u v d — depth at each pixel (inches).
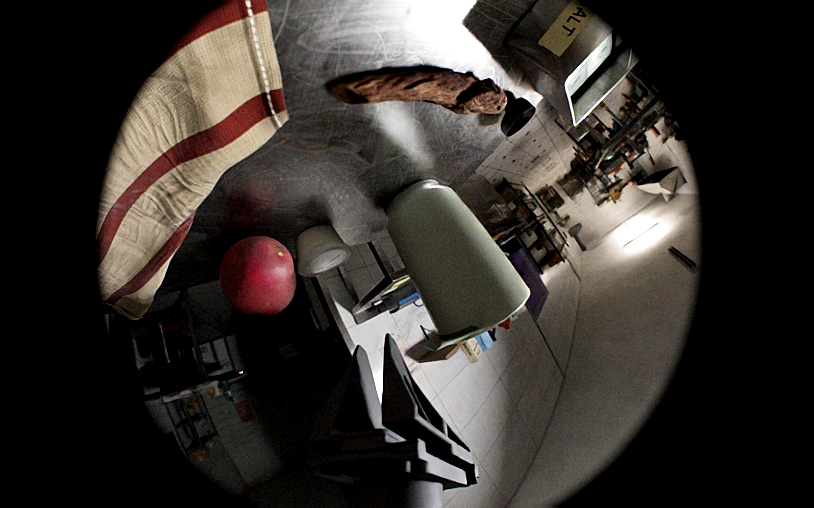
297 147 4.59
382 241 66.36
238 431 92.89
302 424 119.75
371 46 3.20
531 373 67.24
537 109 68.03
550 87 4.58
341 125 4.74
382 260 34.82
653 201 165.40
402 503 2.30
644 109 28.34
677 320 40.67
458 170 10.25
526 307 89.19
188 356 85.55
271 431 105.48
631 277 99.96
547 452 43.45
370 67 3.65
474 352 46.32
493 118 7.42
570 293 135.93
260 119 3.22
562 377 76.09
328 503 56.05
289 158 4.76
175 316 44.88
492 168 102.77
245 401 108.53
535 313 97.92
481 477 36.11
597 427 38.12
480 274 7.17
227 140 2.89
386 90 3.76
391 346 5.71
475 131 7.76
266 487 72.33
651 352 43.60
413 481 2.78
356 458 2.83
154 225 3.29
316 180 6.02
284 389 128.84
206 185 3.39
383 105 4.79
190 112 2.16
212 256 5.89
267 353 137.26
